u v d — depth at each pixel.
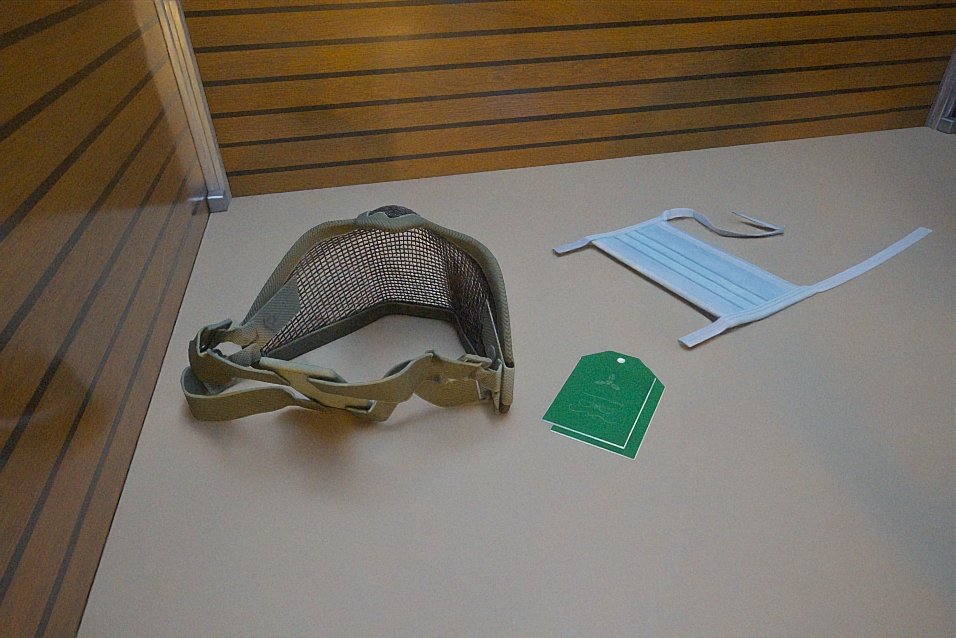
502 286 0.375
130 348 0.386
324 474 0.350
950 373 0.415
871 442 0.364
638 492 0.336
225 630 0.275
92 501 0.308
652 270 0.523
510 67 0.687
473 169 0.743
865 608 0.279
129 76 0.462
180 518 0.327
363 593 0.289
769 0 0.715
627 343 0.450
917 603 0.280
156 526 0.323
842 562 0.298
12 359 0.258
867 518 0.319
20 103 0.296
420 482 0.344
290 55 0.629
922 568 0.295
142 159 0.463
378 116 0.683
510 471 0.350
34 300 0.282
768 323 0.468
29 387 0.267
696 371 0.422
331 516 0.326
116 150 0.413
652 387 0.408
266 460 0.360
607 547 0.307
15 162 0.283
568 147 0.757
